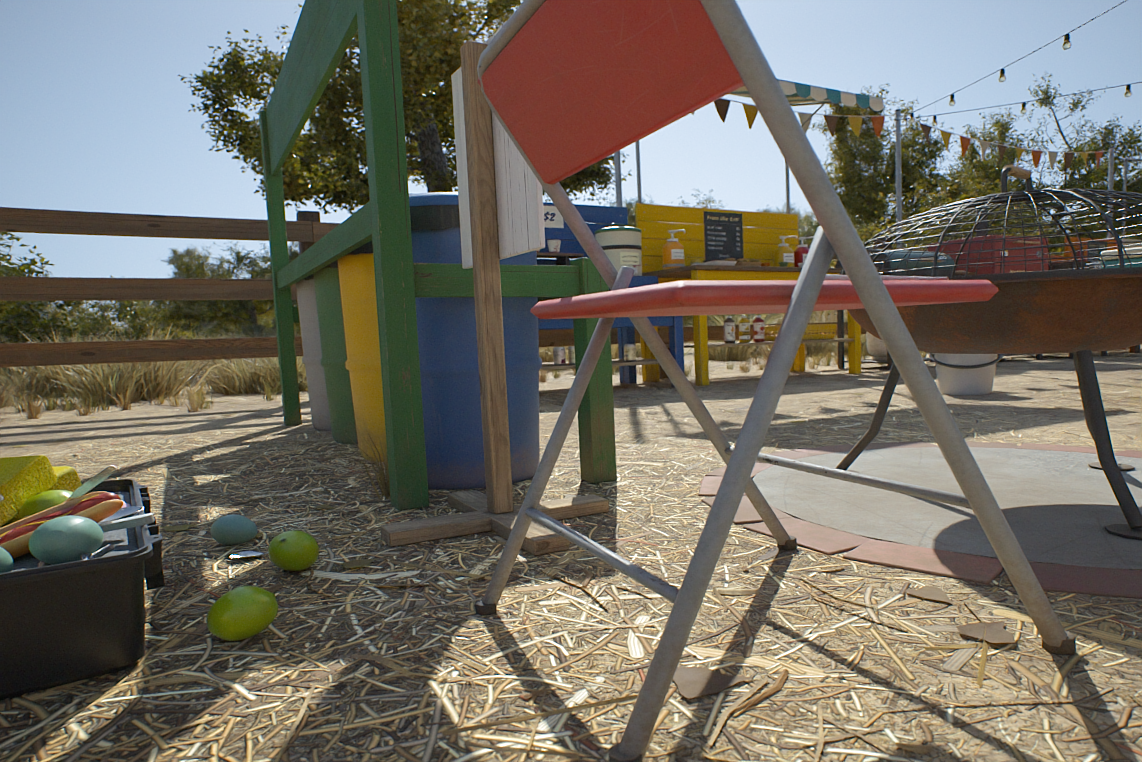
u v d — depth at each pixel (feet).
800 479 5.088
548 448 2.896
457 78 4.362
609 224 15.338
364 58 4.402
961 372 10.762
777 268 15.040
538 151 2.767
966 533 3.642
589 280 5.131
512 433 5.265
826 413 9.075
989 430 7.197
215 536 3.821
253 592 2.627
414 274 4.600
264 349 12.825
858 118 19.299
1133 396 9.904
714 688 2.152
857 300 2.108
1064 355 22.059
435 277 4.665
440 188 71.481
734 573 3.199
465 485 5.162
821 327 16.325
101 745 1.971
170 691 2.257
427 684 2.248
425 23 60.375
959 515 3.986
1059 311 3.650
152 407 13.043
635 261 14.507
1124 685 2.123
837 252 1.894
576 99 2.342
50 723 2.098
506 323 5.159
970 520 3.878
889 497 4.460
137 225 11.829
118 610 2.364
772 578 3.118
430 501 4.815
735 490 1.849
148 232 11.905
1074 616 2.618
